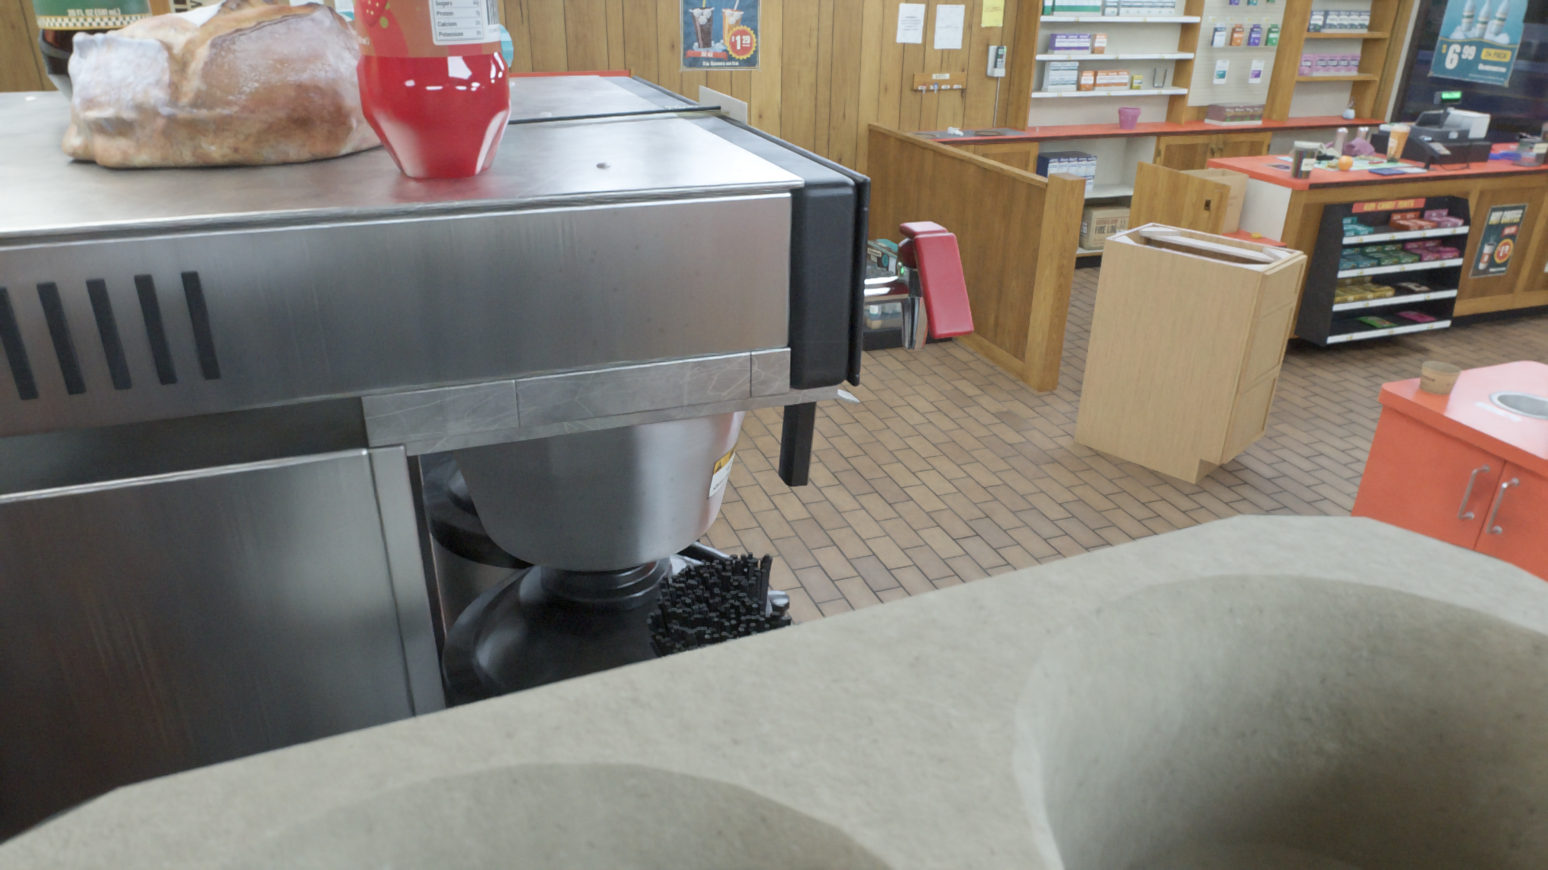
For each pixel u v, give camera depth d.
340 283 0.453
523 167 0.527
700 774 0.114
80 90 0.514
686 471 0.602
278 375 0.460
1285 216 4.932
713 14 5.511
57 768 0.500
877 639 0.138
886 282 0.571
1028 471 4.032
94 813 0.107
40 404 0.430
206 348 0.442
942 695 0.127
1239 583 0.153
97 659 0.485
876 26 5.856
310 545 0.500
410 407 0.487
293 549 0.498
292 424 0.514
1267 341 3.776
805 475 0.725
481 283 0.475
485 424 0.504
